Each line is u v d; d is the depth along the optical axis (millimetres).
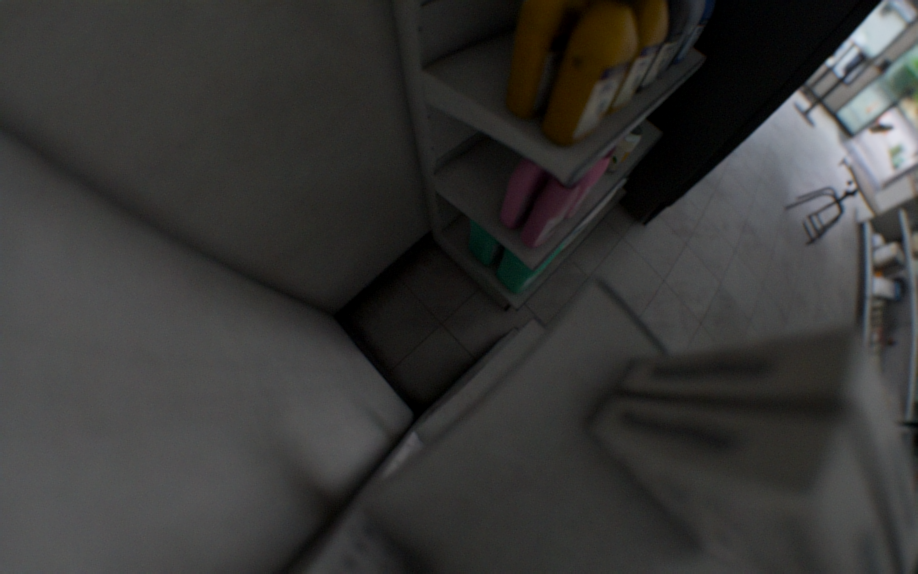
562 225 698
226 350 317
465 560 206
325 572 127
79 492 62
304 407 398
